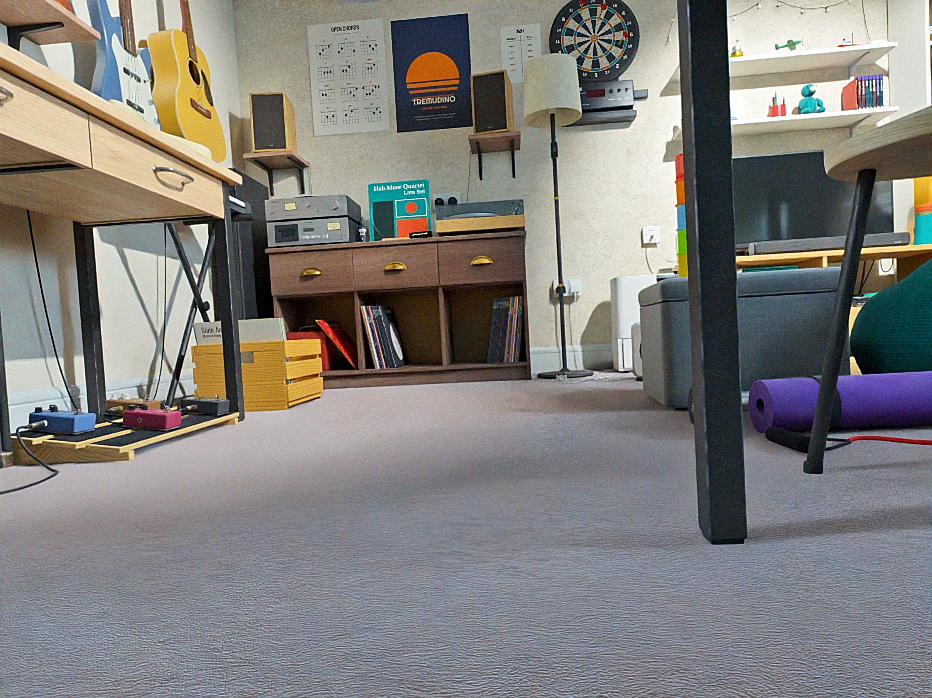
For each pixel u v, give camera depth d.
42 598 0.600
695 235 0.629
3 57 1.033
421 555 0.655
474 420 1.638
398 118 3.254
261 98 3.063
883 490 0.799
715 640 0.449
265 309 3.104
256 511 0.866
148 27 2.506
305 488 0.984
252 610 0.543
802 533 0.660
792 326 1.528
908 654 0.418
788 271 1.532
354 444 1.369
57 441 1.318
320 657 0.456
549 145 3.198
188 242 2.721
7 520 0.892
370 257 2.869
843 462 0.958
